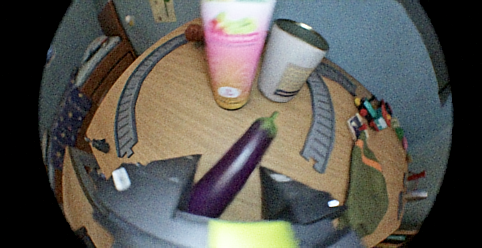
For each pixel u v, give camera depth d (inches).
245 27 2.42
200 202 3.13
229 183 3.64
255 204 4.61
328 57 11.51
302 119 6.98
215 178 3.69
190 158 3.62
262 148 4.41
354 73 10.83
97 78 15.19
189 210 2.91
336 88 9.09
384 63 6.59
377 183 4.33
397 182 4.71
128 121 4.96
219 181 3.62
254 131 4.63
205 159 5.33
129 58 25.77
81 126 11.24
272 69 5.43
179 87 6.98
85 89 11.27
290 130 6.55
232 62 3.47
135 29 17.42
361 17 5.02
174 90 6.84
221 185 3.55
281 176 3.85
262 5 1.97
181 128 5.83
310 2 7.10
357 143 5.99
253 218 4.25
